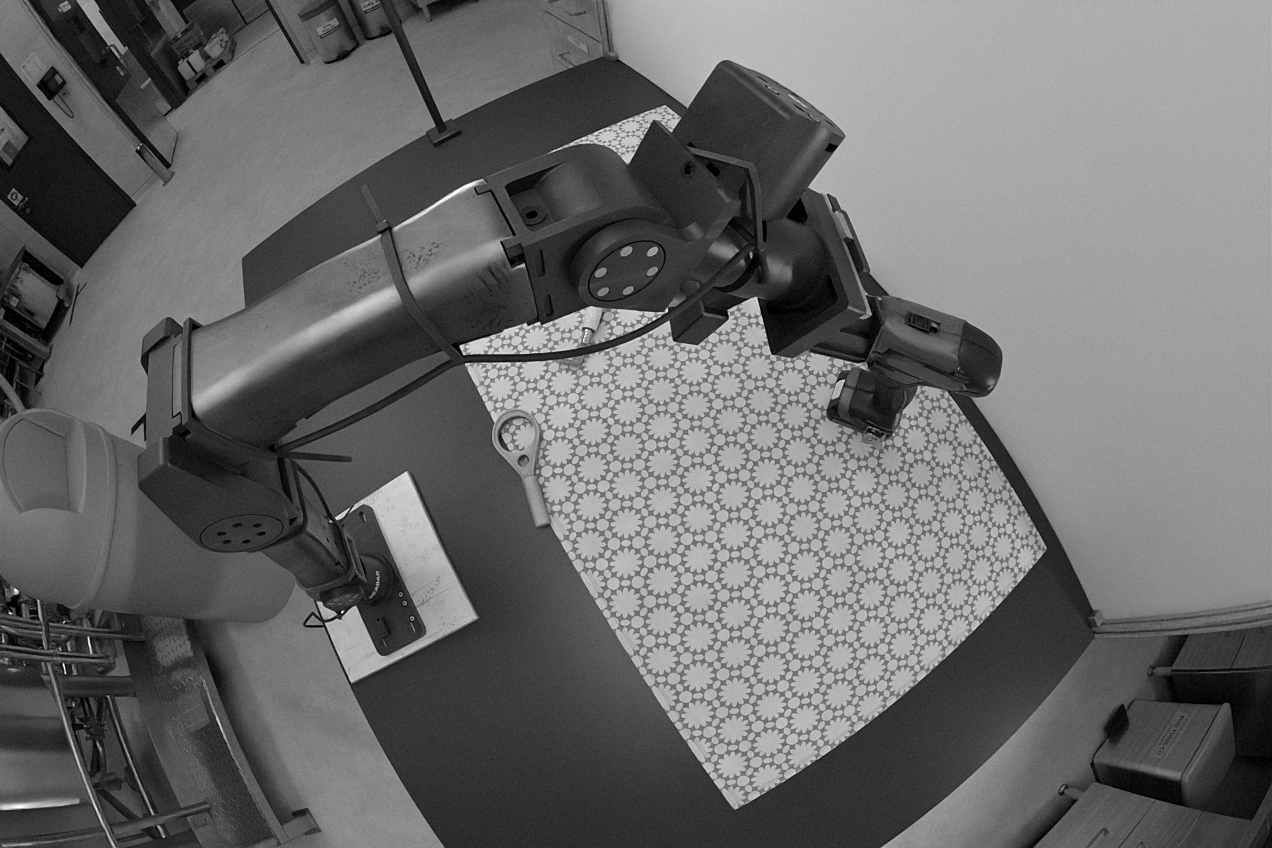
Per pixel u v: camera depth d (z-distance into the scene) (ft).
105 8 4.745
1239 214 0.414
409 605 1.765
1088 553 1.467
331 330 0.571
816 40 1.484
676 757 1.560
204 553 3.099
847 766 1.470
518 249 0.602
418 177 2.645
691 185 0.686
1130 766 2.147
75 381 5.995
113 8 5.001
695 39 2.109
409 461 2.034
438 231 0.615
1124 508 1.206
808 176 0.699
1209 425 0.738
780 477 1.877
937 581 1.670
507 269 0.612
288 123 7.402
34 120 3.603
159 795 3.343
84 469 1.988
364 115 6.952
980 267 1.491
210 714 3.253
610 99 2.732
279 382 0.569
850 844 1.339
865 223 1.970
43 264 5.915
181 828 3.184
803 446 1.909
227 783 2.987
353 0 7.135
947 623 1.608
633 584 1.795
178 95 9.569
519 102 2.812
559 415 2.040
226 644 4.132
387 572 1.794
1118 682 3.063
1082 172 0.871
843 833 1.363
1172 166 0.564
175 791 2.632
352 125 6.890
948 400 1.910
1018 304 1.399
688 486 1.899
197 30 9.254
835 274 0.903
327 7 6.838
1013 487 1.751
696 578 1.782
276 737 3.758
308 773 3.620
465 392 2.117
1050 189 1.018
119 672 3.990
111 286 6.764
